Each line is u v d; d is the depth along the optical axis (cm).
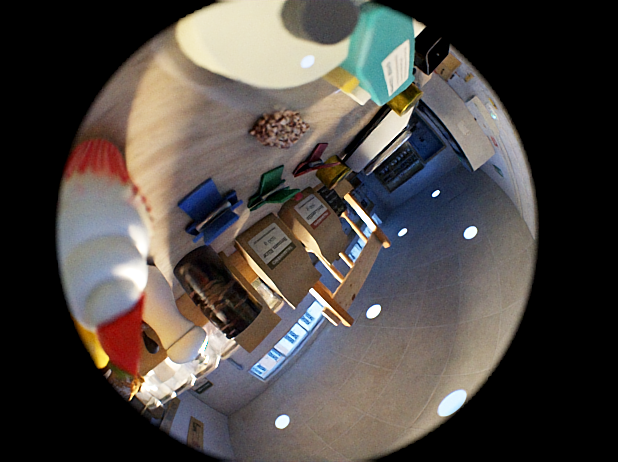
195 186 9.5
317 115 13.0
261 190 18.6
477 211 124.4
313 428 61.1
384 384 82.3
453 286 110.4
